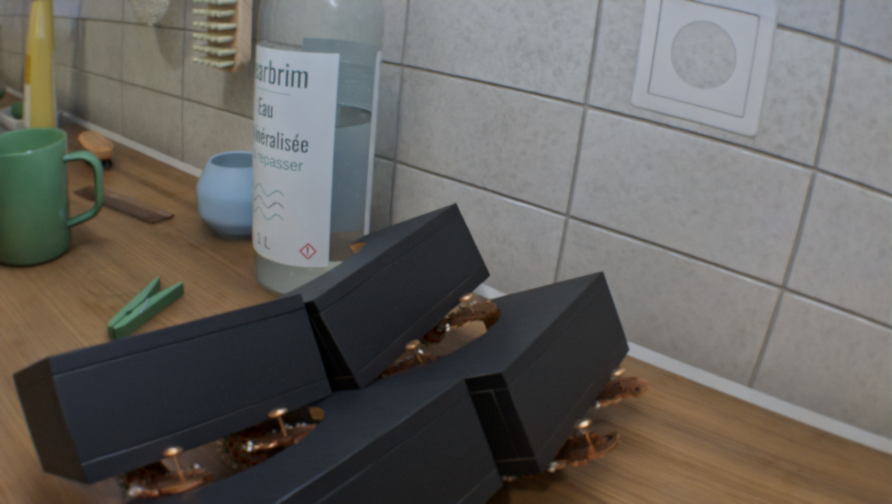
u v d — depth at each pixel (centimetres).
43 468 24.5
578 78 41.4
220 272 48.5
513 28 43.2
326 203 43.3
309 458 21.0
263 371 26.9
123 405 21.9
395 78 50.0
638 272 42.3
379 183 53.6
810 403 36.8
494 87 45.3
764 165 35.7
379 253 33.3
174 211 58.5
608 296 35.1
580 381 30.3
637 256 42.0
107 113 79.3
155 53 69.2
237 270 49.1
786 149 34.7
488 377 25.9
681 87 37.6
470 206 48.9
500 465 26.9
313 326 30.1
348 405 26.5
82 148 68.6
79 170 66.6
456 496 23.1
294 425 33.4
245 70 60.2
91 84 80.9
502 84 44.8
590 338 32.2
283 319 28.4
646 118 39.4
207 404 24.5
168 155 71.8
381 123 51.9
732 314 39.0
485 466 24.6
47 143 48.3
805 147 33.9
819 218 34.4
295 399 27.7
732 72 35.5
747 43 34.4
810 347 36.2
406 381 29.1
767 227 36.5
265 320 27.7
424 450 22.5
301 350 28.6
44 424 22.3
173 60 67.2
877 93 30.4
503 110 45.3
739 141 36.3
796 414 37.2
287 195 42.9
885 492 29.4
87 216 47.7
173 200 61.0
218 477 28.9
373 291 32.1
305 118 40.9
